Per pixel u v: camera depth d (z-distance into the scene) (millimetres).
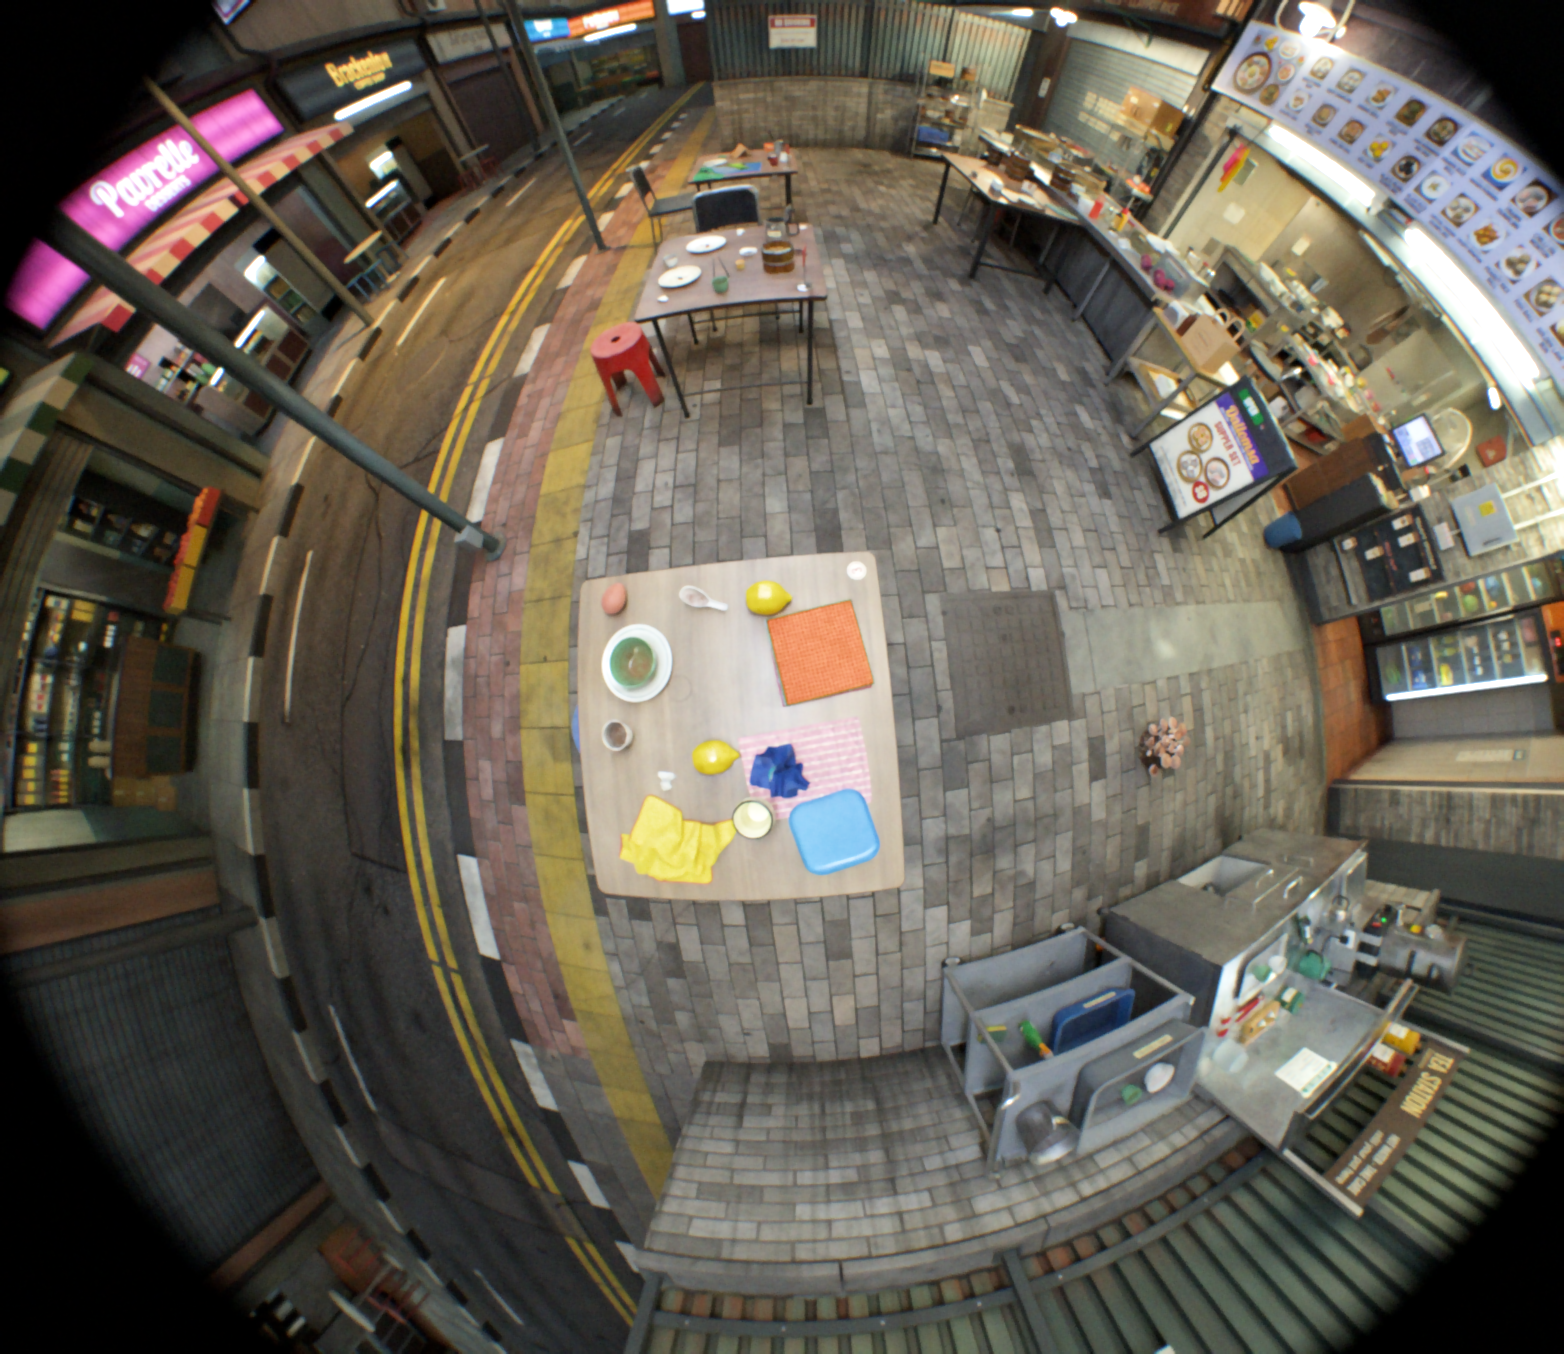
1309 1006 539
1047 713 1716
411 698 1658
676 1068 1345
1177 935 980
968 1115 887
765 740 943
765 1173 693
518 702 1682
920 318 2157
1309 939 619
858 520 1855
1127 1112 547
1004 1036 964
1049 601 1810
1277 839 1225
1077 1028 975
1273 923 712
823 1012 1449
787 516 1855
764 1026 1427
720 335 2093
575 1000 1400
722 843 885
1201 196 1427
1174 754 1568
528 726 1665
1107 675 1747
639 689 952
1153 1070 602
